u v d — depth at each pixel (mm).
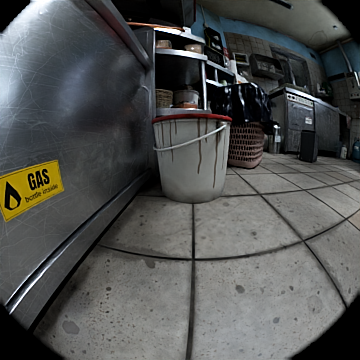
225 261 177
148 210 355
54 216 127
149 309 101
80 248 157
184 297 121
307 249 137
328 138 1083
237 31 1314
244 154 716
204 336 60
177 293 128
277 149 1339
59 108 132
